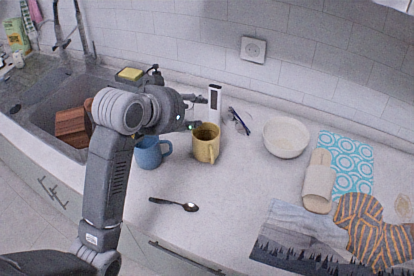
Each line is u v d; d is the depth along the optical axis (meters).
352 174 0.726
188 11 0.865
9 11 1.341
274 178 0.733
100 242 0.408
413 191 0.651
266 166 0.766
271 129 0.837
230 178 0.737
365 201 0.609
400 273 0.470
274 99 0.937
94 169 0.410
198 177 0.740
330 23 0.677
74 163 0.770
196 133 0.781
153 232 0.613
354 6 0.603
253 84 0.947
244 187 0.713
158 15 0.927
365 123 0.821
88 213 0.420
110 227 0.426
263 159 0.786
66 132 0.962
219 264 0.553
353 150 0.800
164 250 0.663
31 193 1.662
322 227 0.607
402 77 0.646
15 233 1.390
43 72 1.220
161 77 0.538
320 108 0.878
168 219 0.641
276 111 0.953
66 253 0.376
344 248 0.552
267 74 0.894
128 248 1.091
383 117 0.768
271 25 0.772
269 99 0.947
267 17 0.760
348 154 0.788
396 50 0.609
